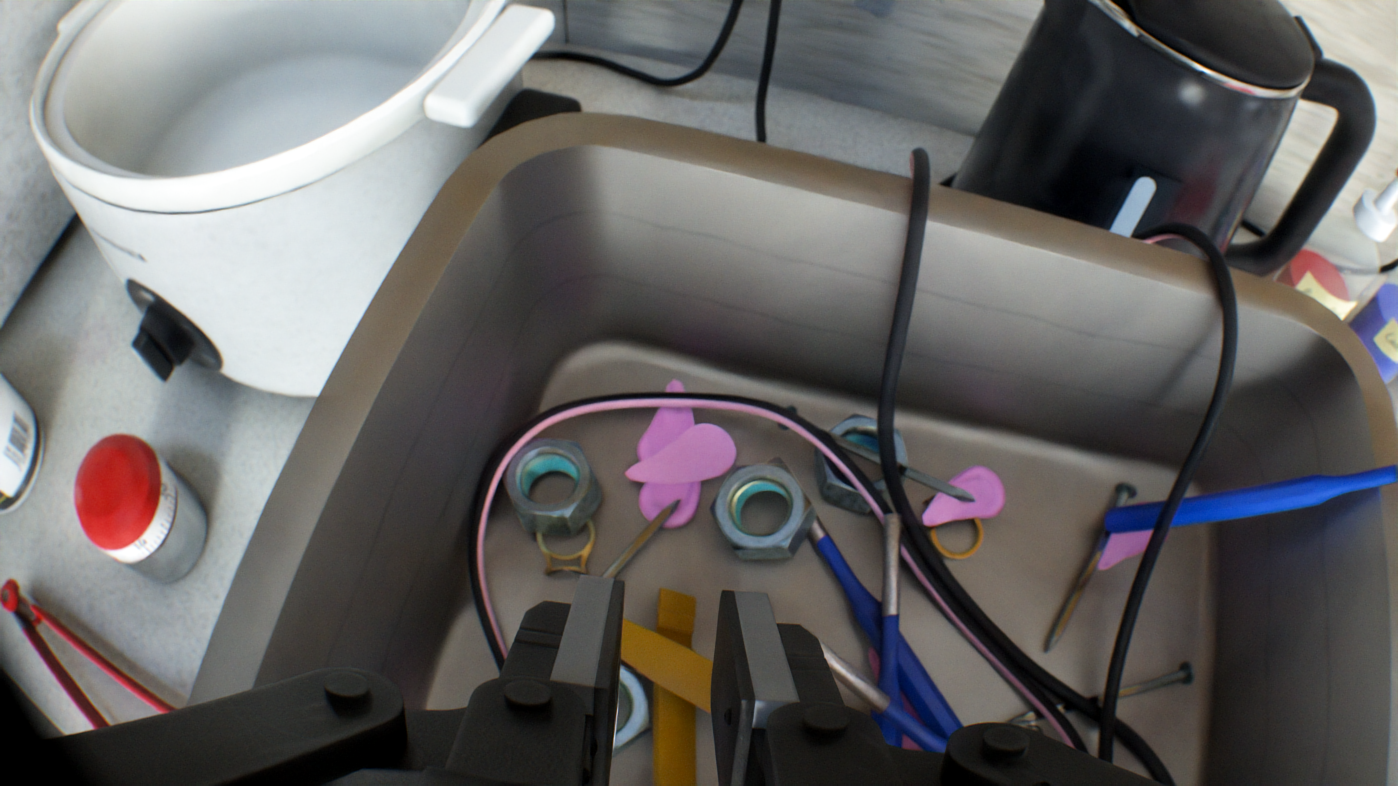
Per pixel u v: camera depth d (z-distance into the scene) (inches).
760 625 3.99
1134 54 10.85
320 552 6.29
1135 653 9.92
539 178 9.58
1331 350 8.94
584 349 12.07
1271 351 9.55
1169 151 11.34
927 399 11.78
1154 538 9.44
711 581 10.22
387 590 7.60
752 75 22.59
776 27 16.80
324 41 17.12
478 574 9.34
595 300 11.53
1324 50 16.61
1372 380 8.61
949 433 11.98
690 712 8.88
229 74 16.46
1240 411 10.45
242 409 13.88
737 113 20.82
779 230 9.95
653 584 10.09
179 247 9.81
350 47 17.28
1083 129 12.12
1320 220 14.35
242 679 5.12
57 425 12.46
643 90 21.04
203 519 12.01
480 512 9.60
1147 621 10.25
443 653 8.94
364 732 2.22
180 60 14.88
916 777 2.81
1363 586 7.18
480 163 9.17
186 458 12.92
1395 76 16.21
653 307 11.56
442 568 8.94
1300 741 6.99
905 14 19.83
